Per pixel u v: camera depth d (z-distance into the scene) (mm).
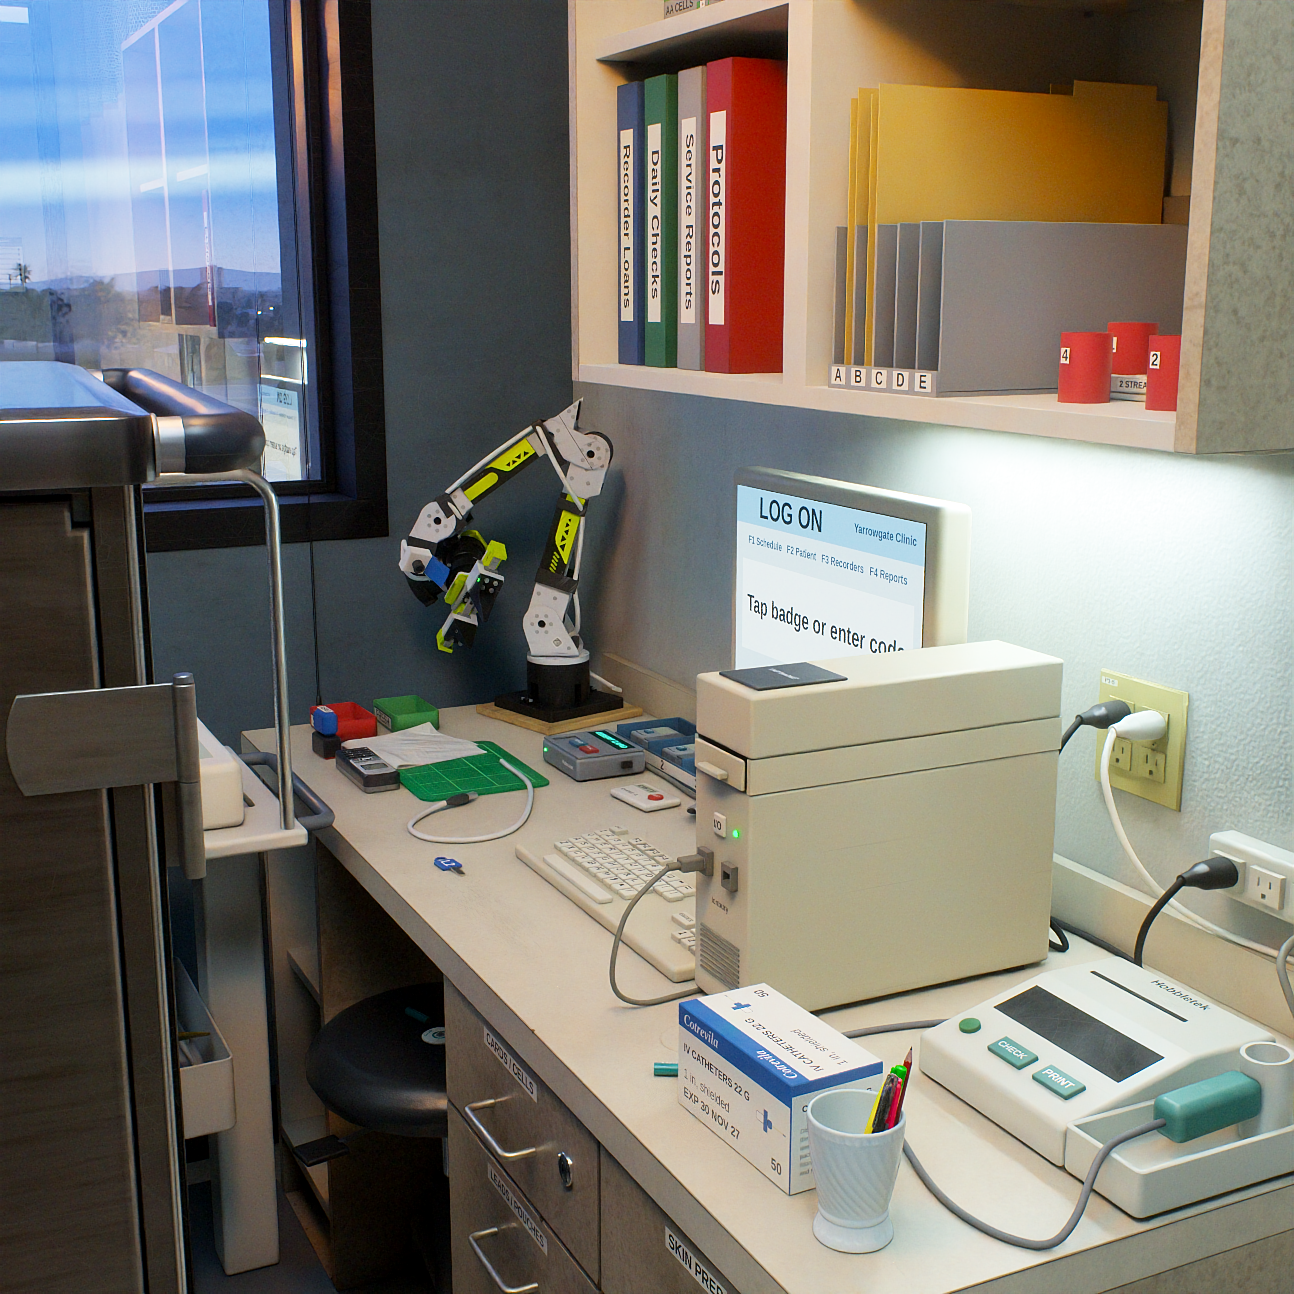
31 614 799
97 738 820
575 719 2453
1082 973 1409
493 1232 1601
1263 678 1452
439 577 2416
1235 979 1487
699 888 1501
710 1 1707
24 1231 858
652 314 1769
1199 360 1018
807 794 1425
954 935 1528
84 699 814
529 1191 1510
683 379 1628
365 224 2520
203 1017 2056
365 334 2552
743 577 1923
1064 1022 1335
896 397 1309
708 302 1654
